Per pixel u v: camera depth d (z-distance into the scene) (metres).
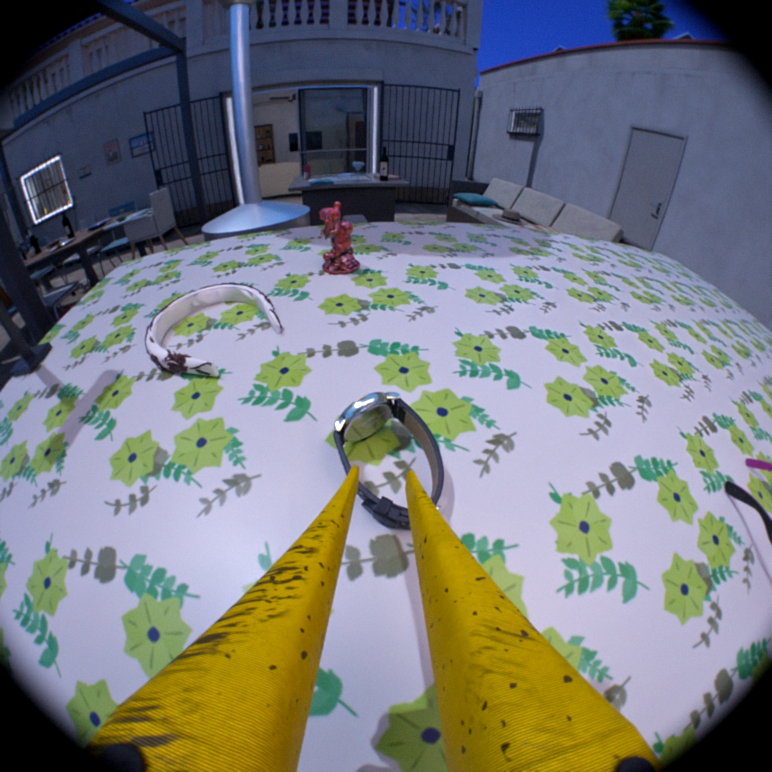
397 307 0.338
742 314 0.509
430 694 0.090
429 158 4.088
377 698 0.089
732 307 0.533
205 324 0.309
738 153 1.192
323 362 0.263
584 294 0.409
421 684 0.094
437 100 3.609
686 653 0.074
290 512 0.162
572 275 0.467
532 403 0.233
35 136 1.823
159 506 0.152
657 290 0.486
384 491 0.175
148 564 0.123
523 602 0.123
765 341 0.398
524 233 0.659
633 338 0.322
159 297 0.367
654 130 2.062
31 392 0.210
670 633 0.088
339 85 3.200
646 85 1.812
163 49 1.452
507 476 0.183
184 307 0.316
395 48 2.897
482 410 0.226
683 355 0.303
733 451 0.180
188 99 2.013
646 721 0.053
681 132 1.734
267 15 2.155
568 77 2.896
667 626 0.092
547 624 0.112
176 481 0.167
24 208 2.492
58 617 0.077
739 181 1.327
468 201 2.973
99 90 1.967
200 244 0.554
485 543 0.150
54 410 0.196
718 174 1.536
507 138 5.024
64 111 1.866
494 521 0.160
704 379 0.265
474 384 0.248
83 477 0.154
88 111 2.108
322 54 2.803
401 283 0.386
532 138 4.327
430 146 3.946
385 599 0.128
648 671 0.076
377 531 0.156
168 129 2.940
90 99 1.988
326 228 0.361
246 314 0.323
